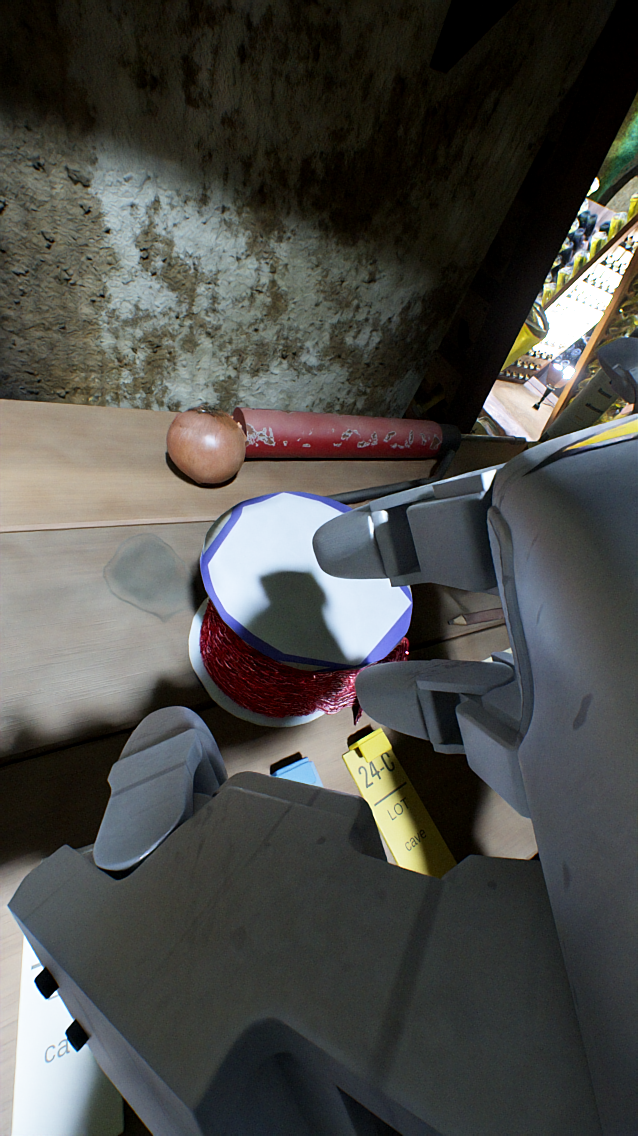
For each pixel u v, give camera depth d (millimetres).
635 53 420
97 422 400
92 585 294
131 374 423
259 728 272
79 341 378
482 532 75
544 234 554
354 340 486
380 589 249
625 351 231
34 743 225
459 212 410
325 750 278
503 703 95
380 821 259
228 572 217
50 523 313
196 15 250
